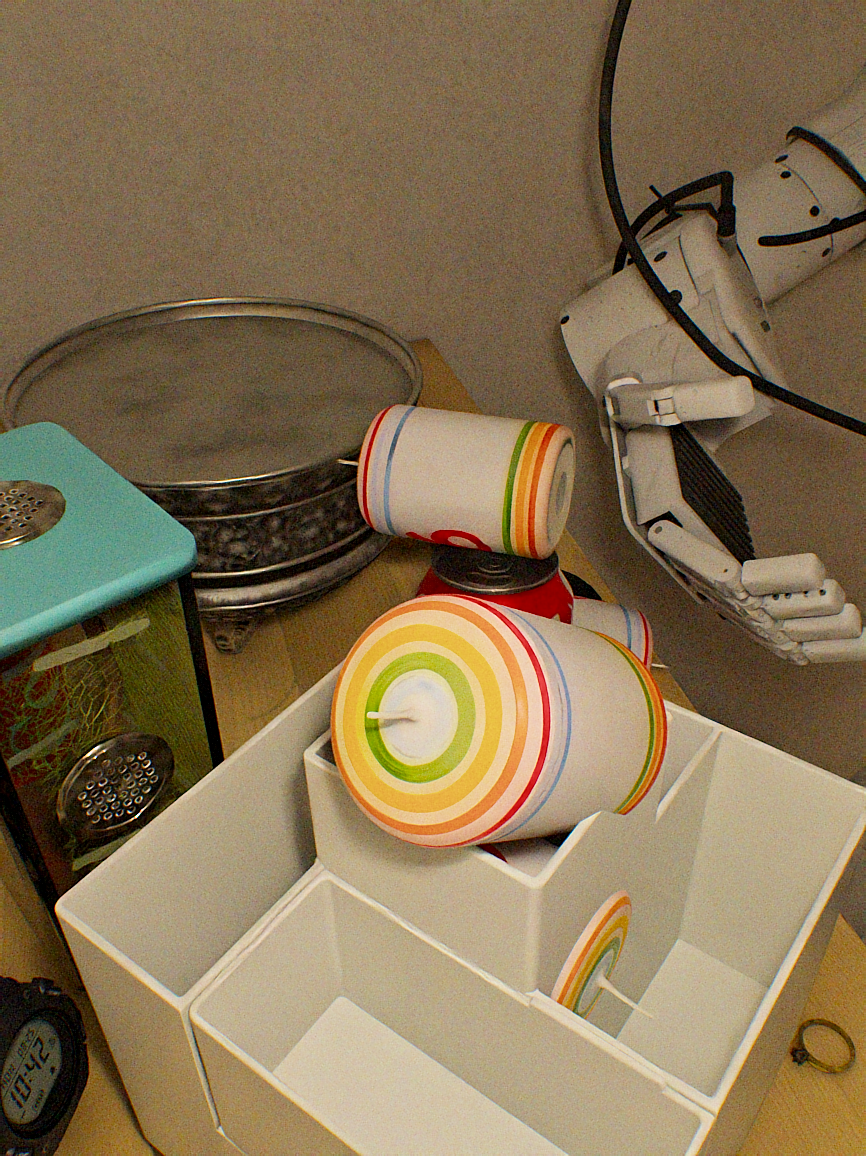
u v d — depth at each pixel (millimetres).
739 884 341
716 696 1251
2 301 753
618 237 863
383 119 755
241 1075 239
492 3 731
